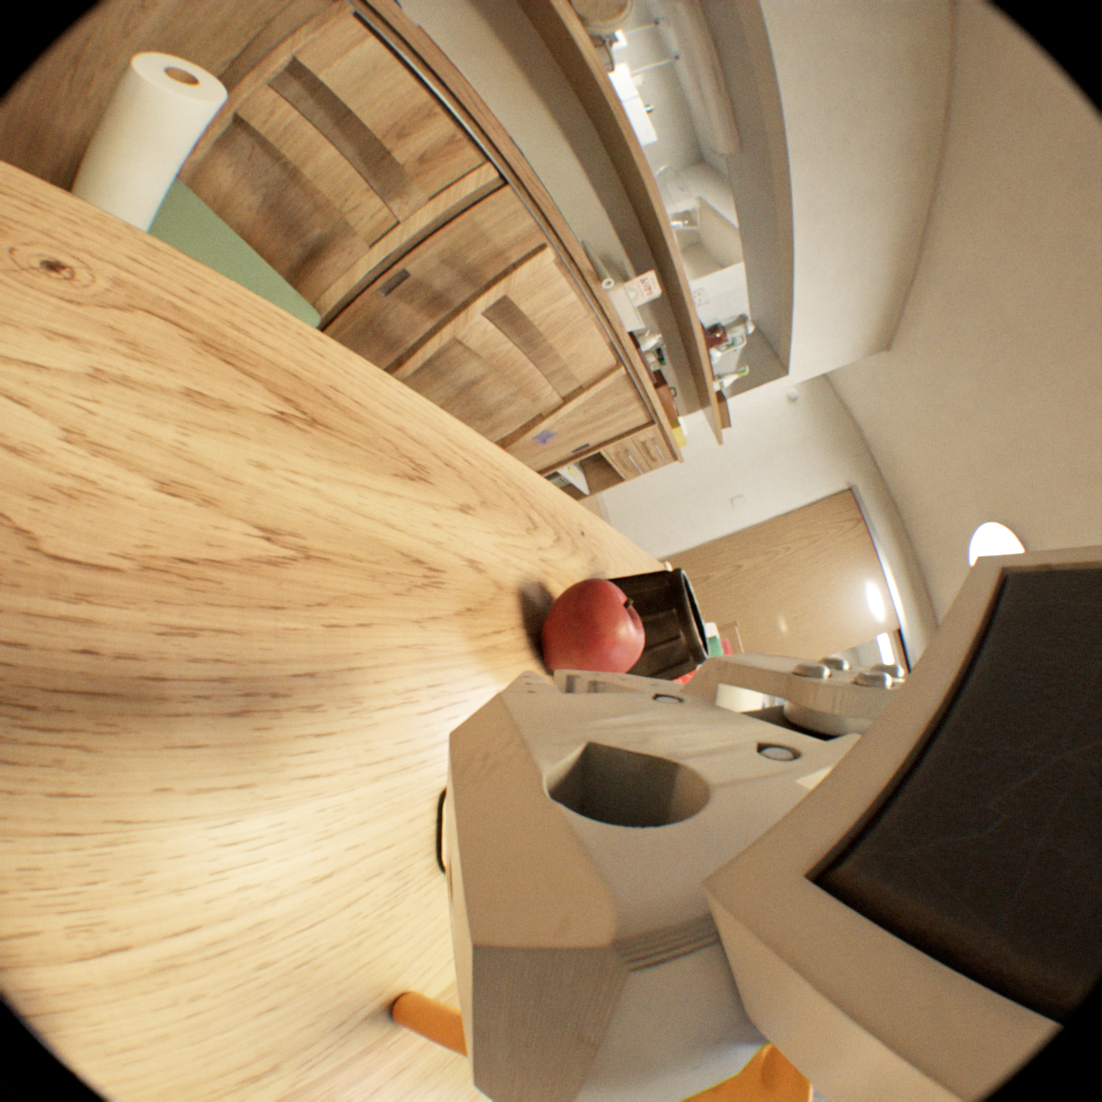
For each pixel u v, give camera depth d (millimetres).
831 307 1307
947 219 643
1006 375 767
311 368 151
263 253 558
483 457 277
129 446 72
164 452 83
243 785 76
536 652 248
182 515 86
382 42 245
